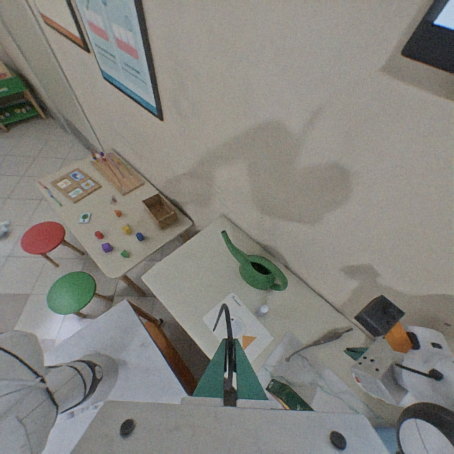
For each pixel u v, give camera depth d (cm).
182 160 84.8
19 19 122.4
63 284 117.7
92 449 7.8
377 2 25.2
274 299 70.9
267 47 36.8
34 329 129.9
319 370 60.9
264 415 9.1
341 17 28.1
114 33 63.4
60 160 206.6
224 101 51.0
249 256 68.0
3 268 148.0
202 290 70.8
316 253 61.0
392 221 39.8
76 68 105.4
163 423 8.7
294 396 46.5
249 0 34.4
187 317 66.0
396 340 35.1
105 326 74.0
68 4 72.1
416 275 43.0
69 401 46.0
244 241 81.9
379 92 29.9
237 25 38.1
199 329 64.5
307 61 33.8
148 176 128.9
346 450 7.7
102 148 167.8
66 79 125.0
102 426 8.6
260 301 70.2
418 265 41.4
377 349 43.3
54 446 57.7
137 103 79.9
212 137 62.5
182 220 119.1
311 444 7.9
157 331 114.3
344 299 64.8
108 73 81.7
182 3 43.2
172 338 132.8
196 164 78.8
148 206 119.7
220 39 42.1
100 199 122.6
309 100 37.2
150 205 120.2
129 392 65.0
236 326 65.5
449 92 25.4
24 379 35.8
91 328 73.3
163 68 59.4
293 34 33.0
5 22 147.6
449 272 38.0
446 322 44.6
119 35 62.3
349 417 9.0
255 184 61.6
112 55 71.7
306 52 33.2
